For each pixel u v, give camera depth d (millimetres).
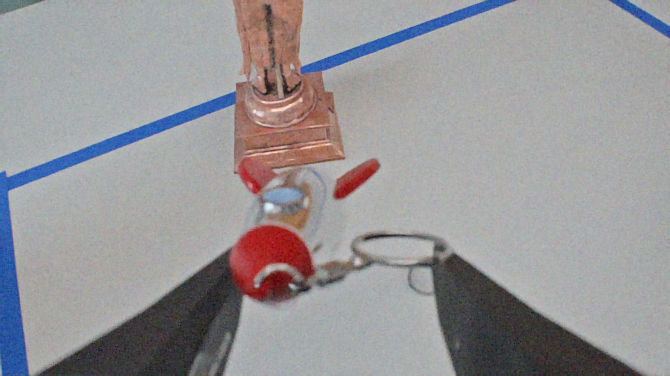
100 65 390
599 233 265
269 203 103
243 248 91
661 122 311
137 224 290
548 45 366
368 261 96
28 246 286
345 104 341
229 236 280
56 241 286
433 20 395
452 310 107
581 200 279
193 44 398
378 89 348
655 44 359
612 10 389
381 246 269
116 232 287
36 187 314
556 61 354
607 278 248
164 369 80
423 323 241
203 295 95
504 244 265
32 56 406
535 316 87
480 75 350
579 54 358
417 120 327
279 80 276
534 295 246
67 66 393
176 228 286
